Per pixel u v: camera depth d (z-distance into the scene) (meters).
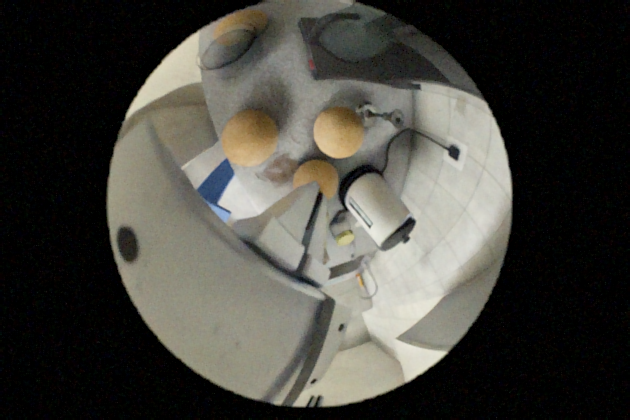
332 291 1.351
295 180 0.289
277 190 0.340
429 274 0.300
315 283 0.050
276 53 0.114
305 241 0.061
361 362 0.486
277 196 0.353
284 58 0.128
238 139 0.173
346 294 1.274
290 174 0.318
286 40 0.090
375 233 0.261
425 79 0.056
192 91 0.262
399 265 0.559
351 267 1.184
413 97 0.197
